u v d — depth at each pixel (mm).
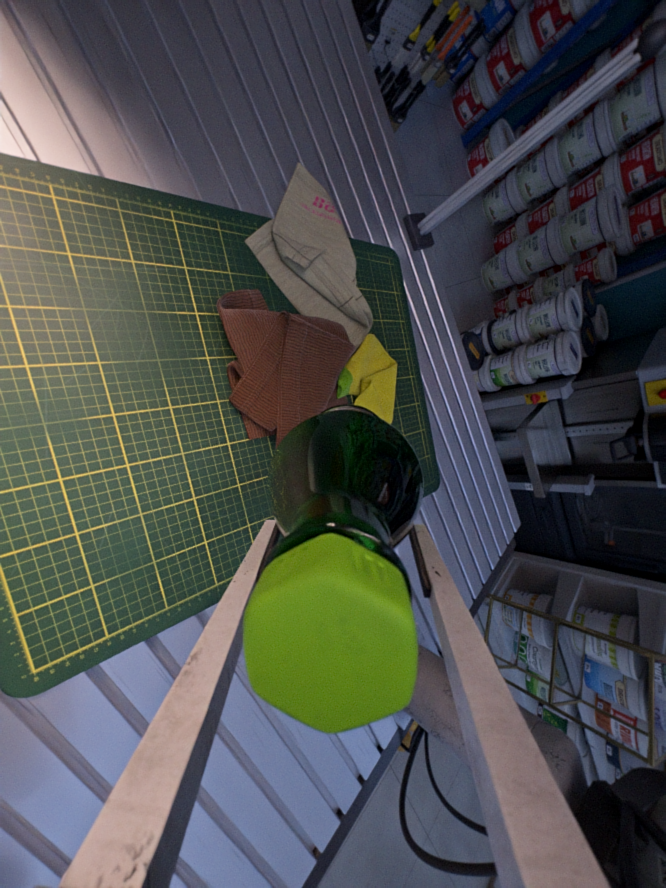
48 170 257
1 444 232
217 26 360
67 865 250
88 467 262
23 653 233
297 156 415
